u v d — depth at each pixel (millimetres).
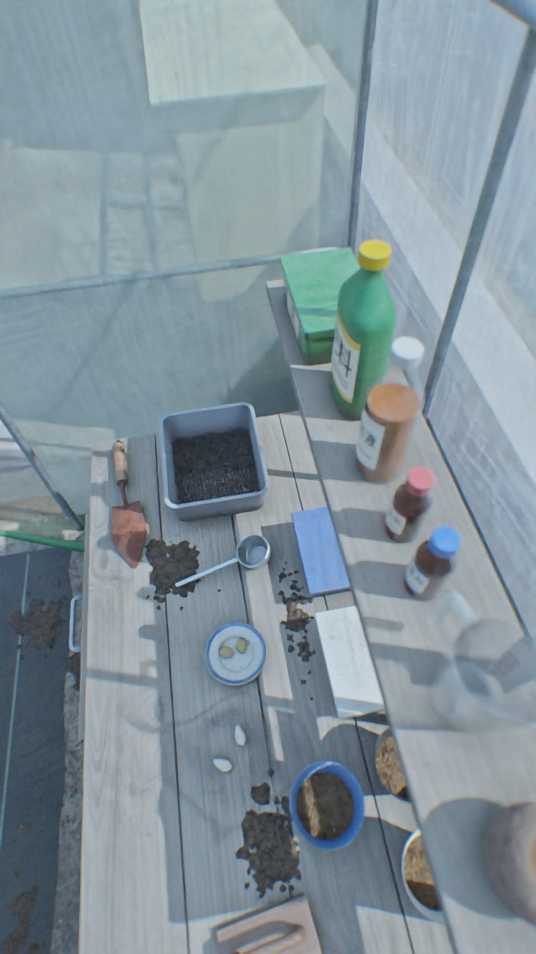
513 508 855
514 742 513
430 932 712
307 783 783
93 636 962
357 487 691
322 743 848
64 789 1515
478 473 956
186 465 1160
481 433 921
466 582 610
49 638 1766
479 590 604
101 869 763
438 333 1000
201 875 755
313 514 1009
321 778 785
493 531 934
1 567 1928
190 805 805
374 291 605
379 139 1416
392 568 623
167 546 1063
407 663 560
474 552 632
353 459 717
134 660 934
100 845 780
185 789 818
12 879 1397
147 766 838
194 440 1216
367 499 680
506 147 561
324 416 764
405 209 1209
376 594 605
